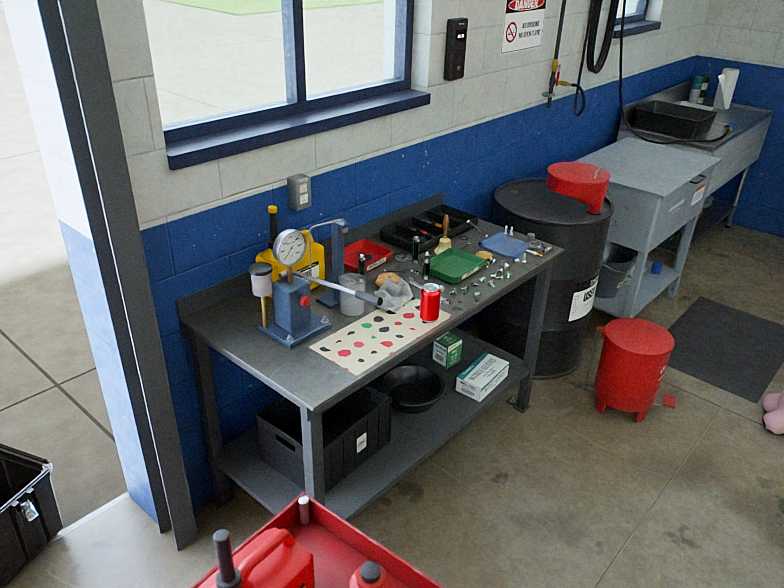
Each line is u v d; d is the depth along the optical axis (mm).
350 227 2627
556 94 3517
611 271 3606
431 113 2757
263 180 2199
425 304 2129
